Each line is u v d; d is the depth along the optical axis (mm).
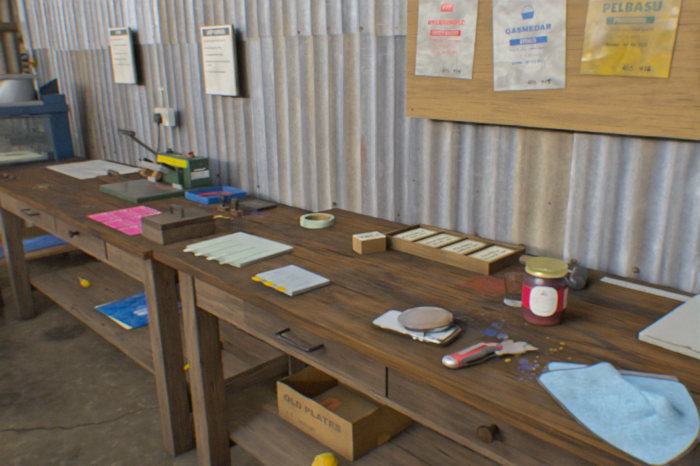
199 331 1595
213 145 2656
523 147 1575
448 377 933
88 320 2504
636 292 1271
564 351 1015
